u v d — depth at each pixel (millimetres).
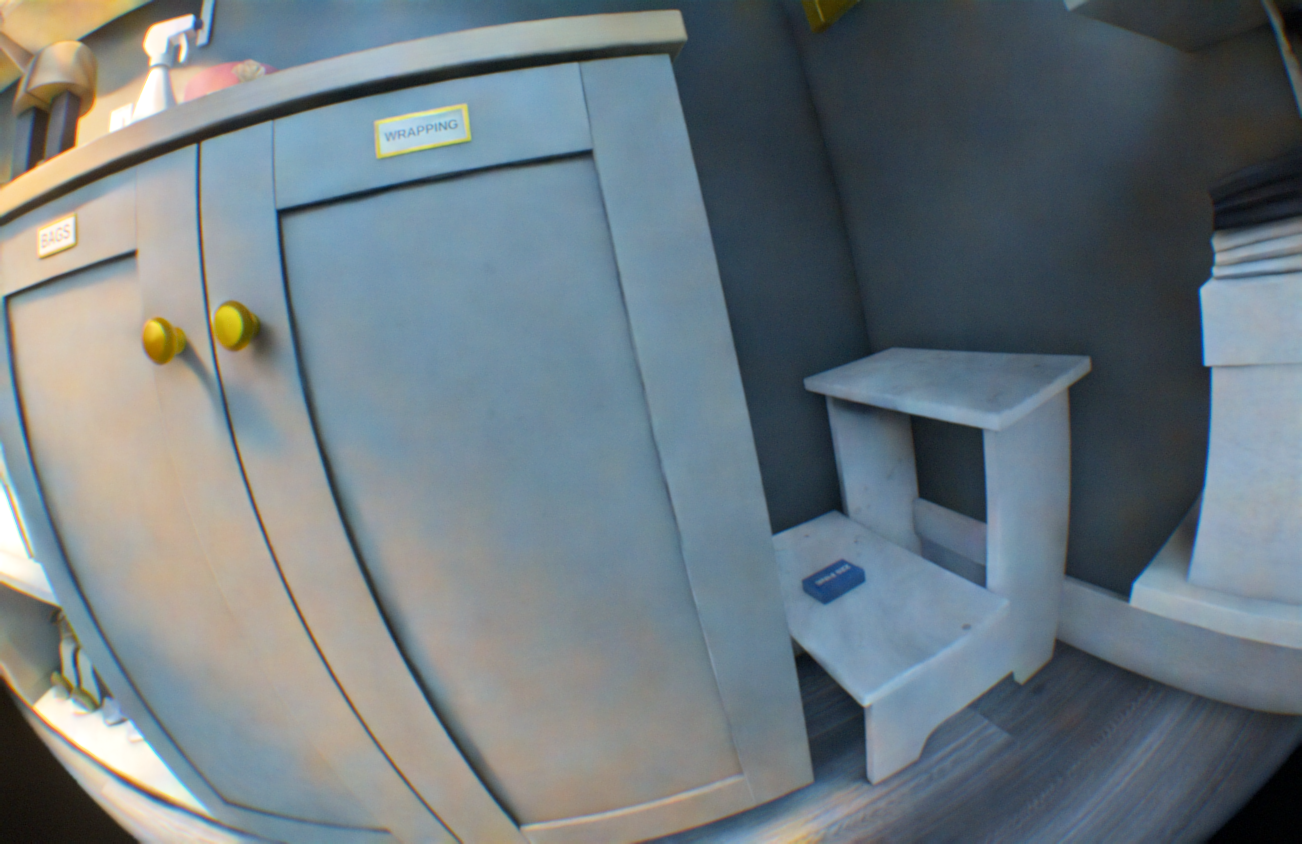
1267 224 145
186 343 261
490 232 342
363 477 297
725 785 318
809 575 613
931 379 604
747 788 323
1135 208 421
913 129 760
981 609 420
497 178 347
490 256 340
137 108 387
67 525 188
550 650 312
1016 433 459
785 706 345
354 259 314
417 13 819
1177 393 378
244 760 196
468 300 333
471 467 319
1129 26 245
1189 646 270
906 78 745
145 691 173
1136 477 426
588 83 363
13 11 319
